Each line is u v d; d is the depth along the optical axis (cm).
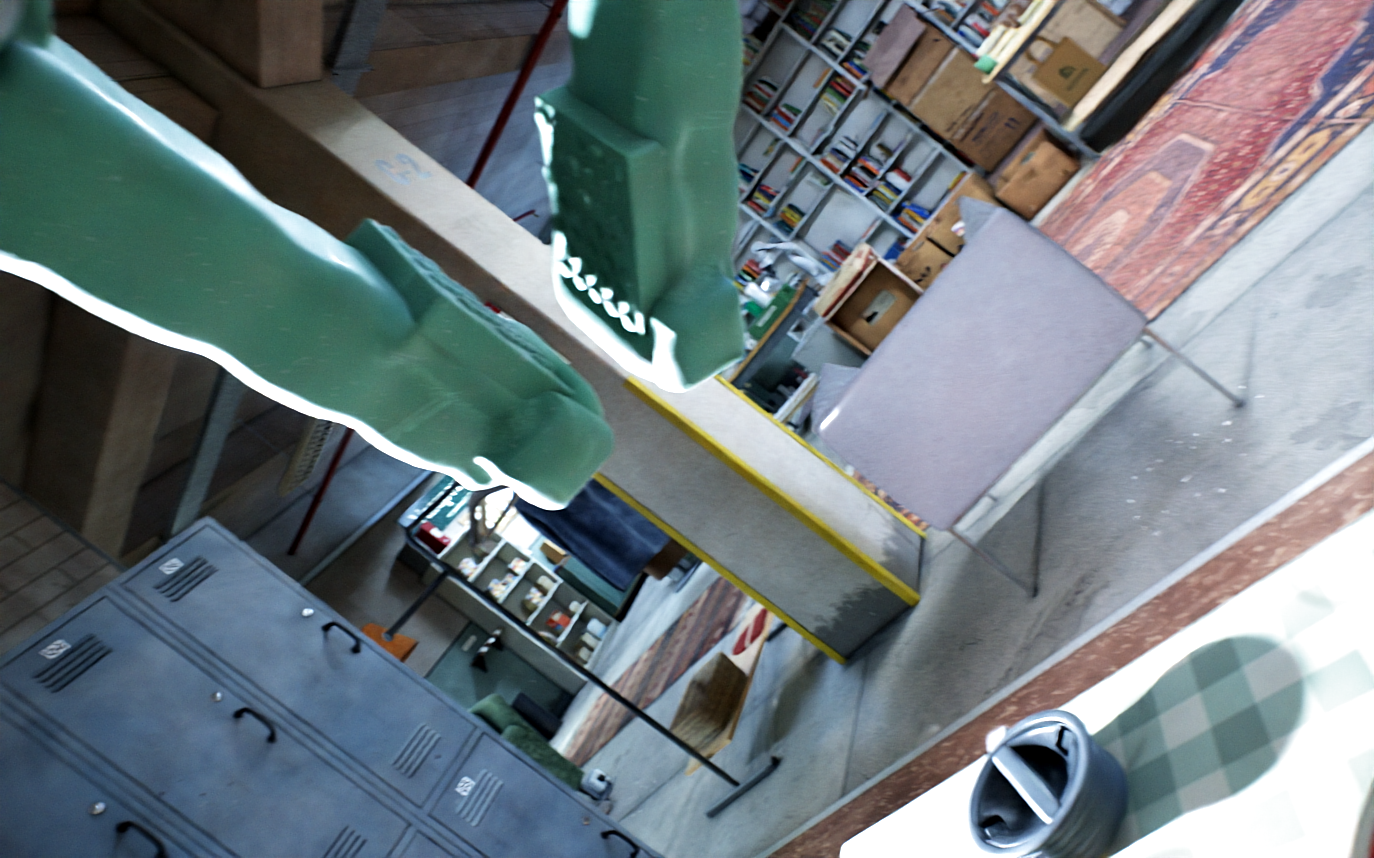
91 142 6.9
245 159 284.5
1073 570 210.6
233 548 211.4
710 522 290.9
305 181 281.0
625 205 11.0
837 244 872.1
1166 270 281.1
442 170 304.6
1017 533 250.3
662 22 9.8
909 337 203.5
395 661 214.4
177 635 189.5
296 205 286.3
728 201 12.2
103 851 155.8
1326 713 36.5
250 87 273.7
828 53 792.4
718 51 10.4
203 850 164.3
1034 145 522.8
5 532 228.9
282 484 582.3
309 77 295.2
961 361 201.9
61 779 159.9
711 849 290.6
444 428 11.3
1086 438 252.0
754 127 841.5
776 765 288.6
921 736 220.9
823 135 824.2
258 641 198.7
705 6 10.0
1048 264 191.9
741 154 882.5
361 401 10.2
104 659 178.0
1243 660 42.3
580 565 914.3
